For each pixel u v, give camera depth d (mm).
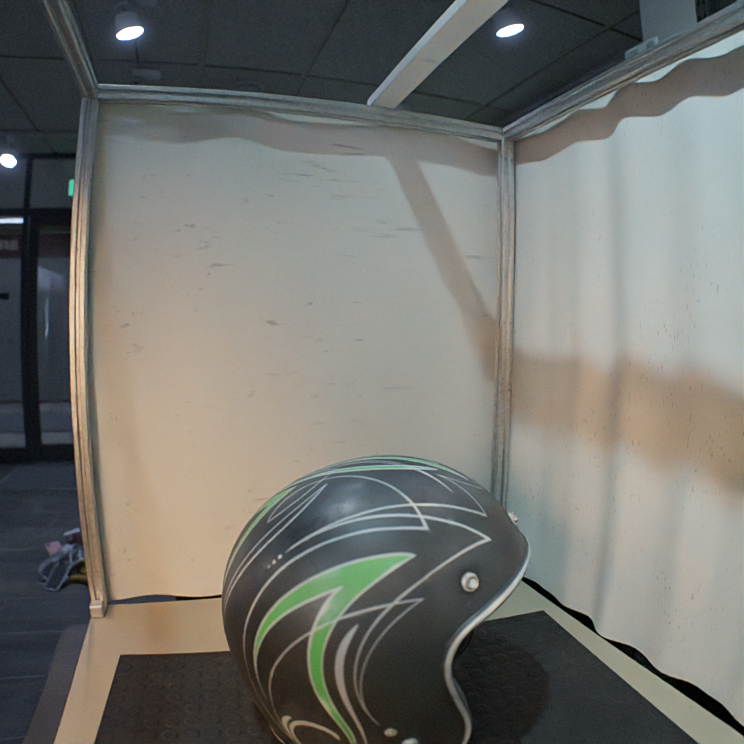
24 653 1641
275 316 755
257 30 2451
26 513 3040
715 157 492
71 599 2078
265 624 396
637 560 611
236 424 744
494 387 863
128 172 665
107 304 672
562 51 2602
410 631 376
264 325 749
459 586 393
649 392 598
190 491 729
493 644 634
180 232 701
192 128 691
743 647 460
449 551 401
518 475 849
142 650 588
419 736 390
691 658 525
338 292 778
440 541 403
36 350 4194
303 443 779
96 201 654
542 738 458
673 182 550
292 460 778
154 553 729
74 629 617
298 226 756
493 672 574
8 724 1295
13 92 2860
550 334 780
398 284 809
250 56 2733
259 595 405
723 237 495
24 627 1805
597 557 686
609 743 441
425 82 3112
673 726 454
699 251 519
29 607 1958
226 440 740
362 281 790
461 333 853
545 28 2381
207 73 2908
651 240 585
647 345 597
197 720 472
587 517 703
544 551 792
